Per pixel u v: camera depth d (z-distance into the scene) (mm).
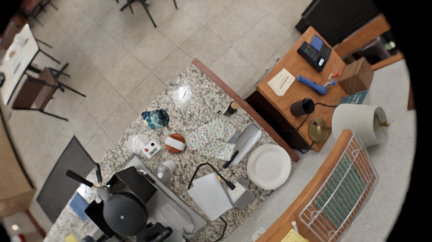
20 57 936
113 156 732
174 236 621
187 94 750
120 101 1669
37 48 944
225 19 1735
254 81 1685
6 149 1411
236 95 750
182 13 1740
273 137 739
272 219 570
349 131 290
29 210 1568
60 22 1756
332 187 276
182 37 1716
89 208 572
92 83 1684
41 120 1656
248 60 1700
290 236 266
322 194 275
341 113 418
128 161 731
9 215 1147
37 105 1208
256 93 718
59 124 1653
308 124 632
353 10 886
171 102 748
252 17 1740
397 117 297
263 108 781
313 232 257
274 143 737
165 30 1723
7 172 1236
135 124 741
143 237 539
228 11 1743
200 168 730
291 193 600
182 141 701
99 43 1717
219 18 1735
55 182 1598
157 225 549
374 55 1190
